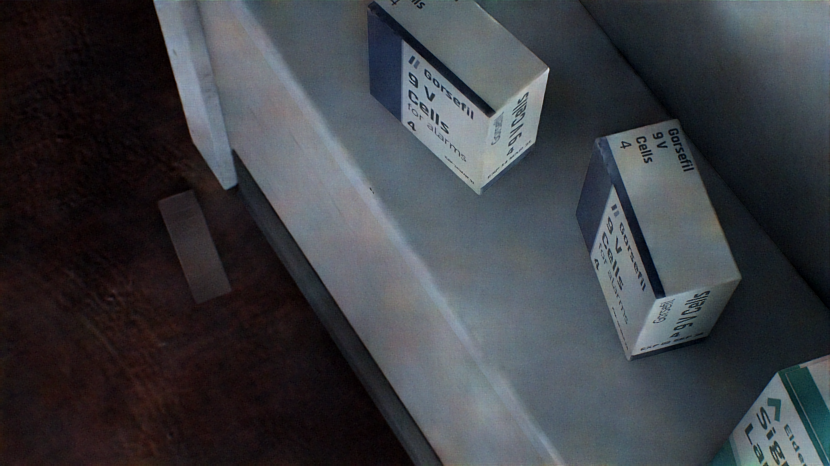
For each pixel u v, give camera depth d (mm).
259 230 1615
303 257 1494
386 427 1526
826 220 508
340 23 582
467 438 1243
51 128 1658
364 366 1503
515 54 507
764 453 442
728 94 523
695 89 543
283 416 1528
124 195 1627
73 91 1678
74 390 1533
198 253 1584
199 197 1629
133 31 1714
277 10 584
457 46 507
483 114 497
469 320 532
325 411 1531
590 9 587
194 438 1515
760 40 485
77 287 1580
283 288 1587
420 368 1267
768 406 426
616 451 513
